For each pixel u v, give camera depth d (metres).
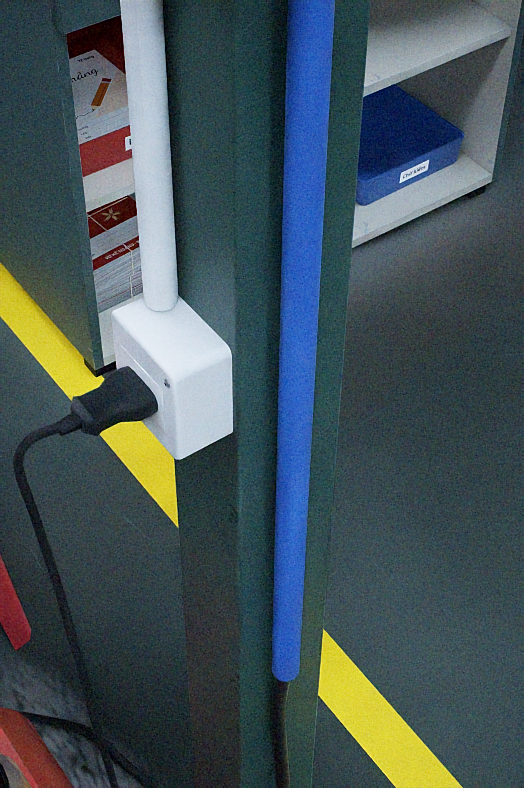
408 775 1.687
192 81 0.628
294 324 0.698
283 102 0.621
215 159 0.643
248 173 0.637
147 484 2.019
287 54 0.586
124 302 2.221
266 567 0.891
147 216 0.692
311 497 0.869
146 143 0.657
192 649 1.043
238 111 0.607
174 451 0.758
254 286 0.694
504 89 2.347
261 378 0.750
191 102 0.638
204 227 0.687
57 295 2.127
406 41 2.222
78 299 2.048
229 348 0.728
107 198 1.930
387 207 2.407
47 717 1.727
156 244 0.705
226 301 0.704
